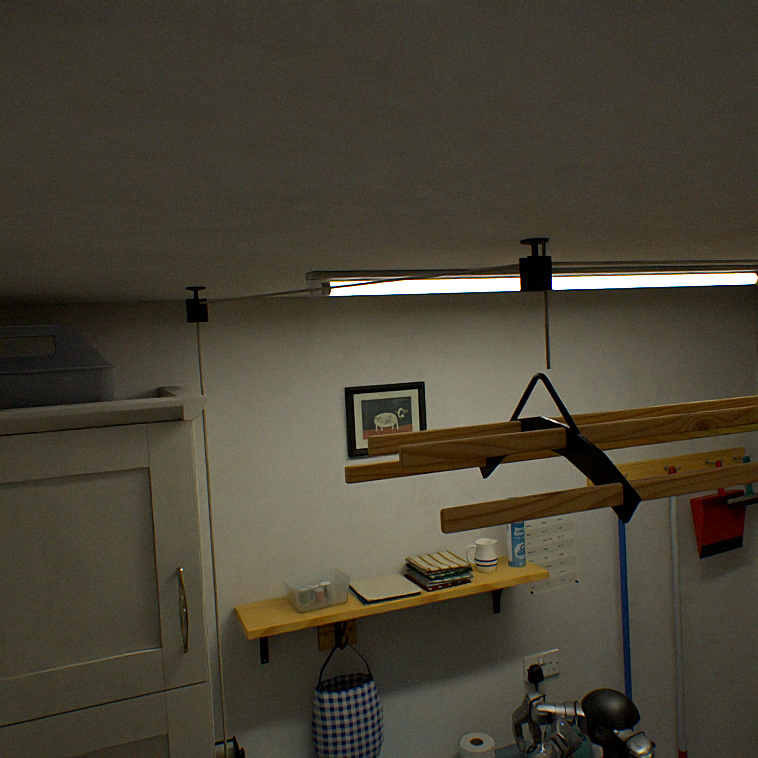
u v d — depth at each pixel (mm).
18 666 1367
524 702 2173
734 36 358
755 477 1032
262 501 2084
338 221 839
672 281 1738
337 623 2157
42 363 1528
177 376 1985
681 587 2682
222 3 295
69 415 1355
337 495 2168
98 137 467
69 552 1395
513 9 315
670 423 1126
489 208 807
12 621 1361
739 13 332
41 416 1336
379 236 977
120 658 1428
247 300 2051
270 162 554
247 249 1036
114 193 632
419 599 2058
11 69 351
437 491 2293
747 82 428
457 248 1157
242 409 2054
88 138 468
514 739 2428
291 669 2131
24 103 398
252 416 2066
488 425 1143
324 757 2066
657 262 1192
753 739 2843
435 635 2305
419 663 2287
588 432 1068
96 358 1570
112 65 353
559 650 2486
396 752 2266
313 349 2127
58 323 1870
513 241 1107
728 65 398
